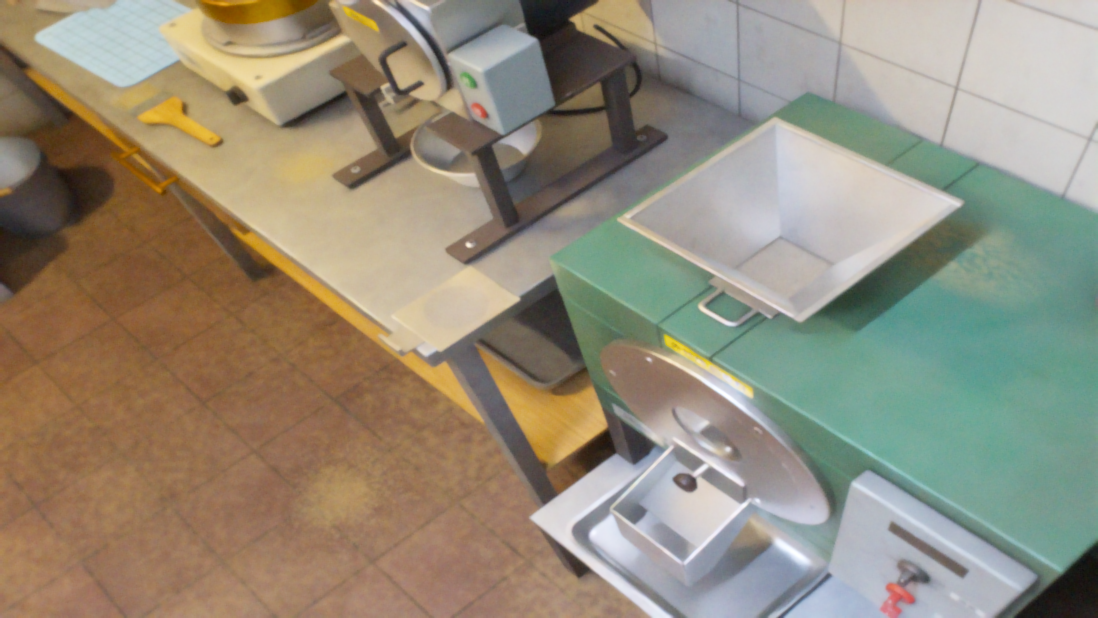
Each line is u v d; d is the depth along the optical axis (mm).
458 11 1072
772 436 985
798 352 959
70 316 2422
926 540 876
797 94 1301
